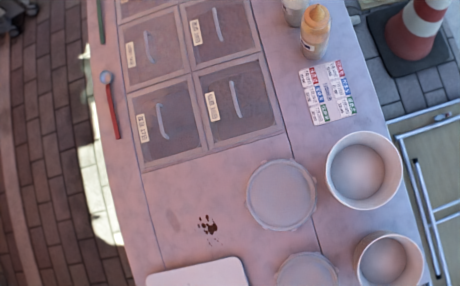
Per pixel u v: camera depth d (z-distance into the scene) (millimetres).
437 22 1388
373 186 698
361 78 786
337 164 705
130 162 747
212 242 720
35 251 1496
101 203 1557
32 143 1601
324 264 691
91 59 789
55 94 1650
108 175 741
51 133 1613
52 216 1536
